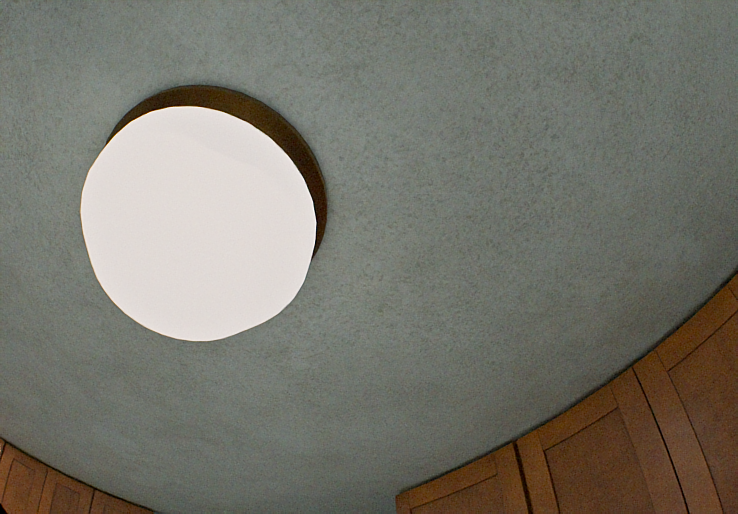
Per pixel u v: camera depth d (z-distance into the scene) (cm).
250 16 34.1
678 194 49.8
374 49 37.3
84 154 41.1
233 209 33.7
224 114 36.3
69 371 72.5
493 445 99.8
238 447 93.5
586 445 77.3
